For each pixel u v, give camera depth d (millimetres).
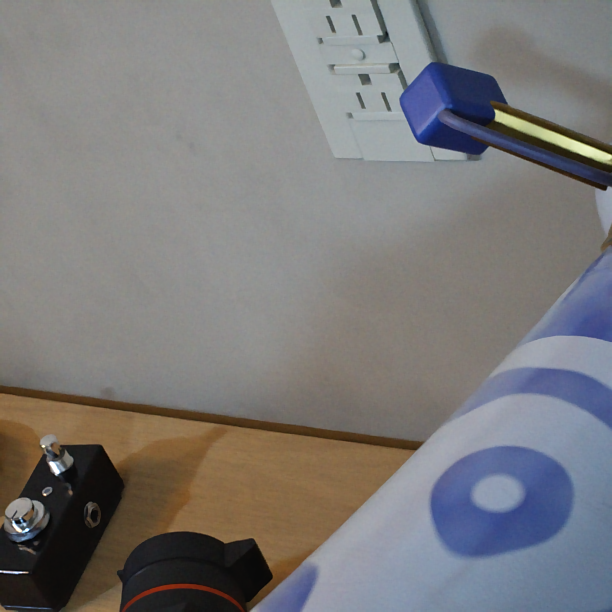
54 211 857
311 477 821
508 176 675
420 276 748
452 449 242
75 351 945
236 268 813
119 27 731
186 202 796
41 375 985
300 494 813
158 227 821
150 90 751
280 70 699
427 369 793
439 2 628
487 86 432
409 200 716
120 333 908
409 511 231
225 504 828
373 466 811
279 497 817
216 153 759
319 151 723
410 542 225
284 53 691
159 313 874
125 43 736
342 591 221
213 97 733
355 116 685
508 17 616
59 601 800
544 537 223
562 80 625
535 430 237
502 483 230
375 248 750
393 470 803
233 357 868
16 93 803
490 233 705
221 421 919
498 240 705
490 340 754
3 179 861
